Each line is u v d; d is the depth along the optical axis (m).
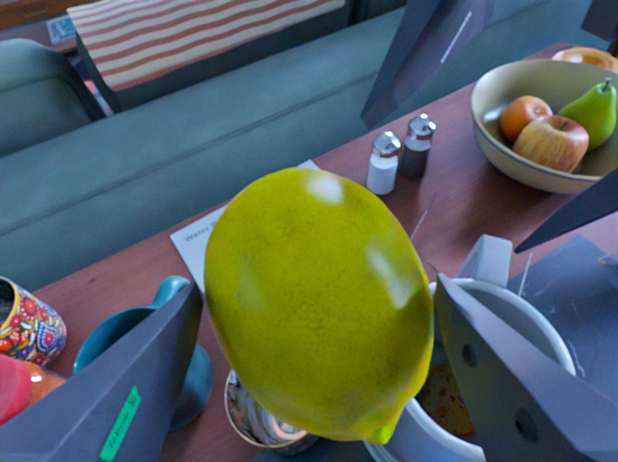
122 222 0.522
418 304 0.105
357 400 0.096
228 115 0.541
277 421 0.339
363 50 0.616
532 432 0.068
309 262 0.096
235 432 0.338
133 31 0.537
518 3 0.692
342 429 0.100
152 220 0.549
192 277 0.435
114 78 0.549
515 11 0.688
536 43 0.766
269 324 0.093
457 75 0.700
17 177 0.484
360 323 0.093
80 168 0.489
